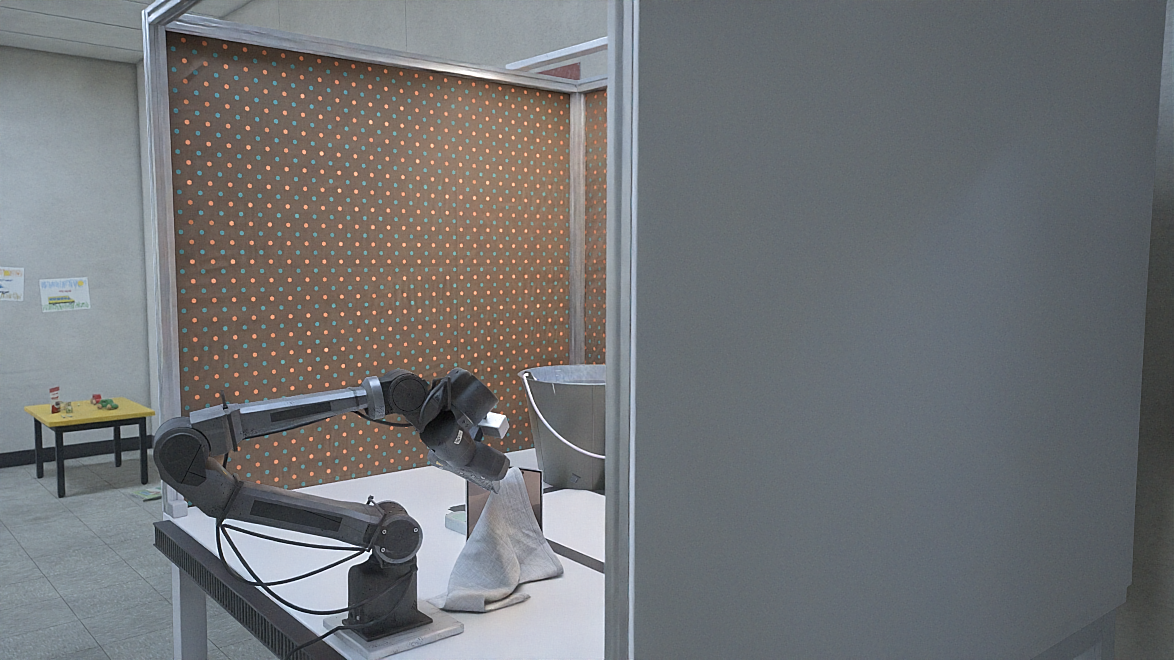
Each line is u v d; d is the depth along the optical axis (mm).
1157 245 1628
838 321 857
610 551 724
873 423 908
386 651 1121
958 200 984
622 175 699
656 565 720
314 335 1920
